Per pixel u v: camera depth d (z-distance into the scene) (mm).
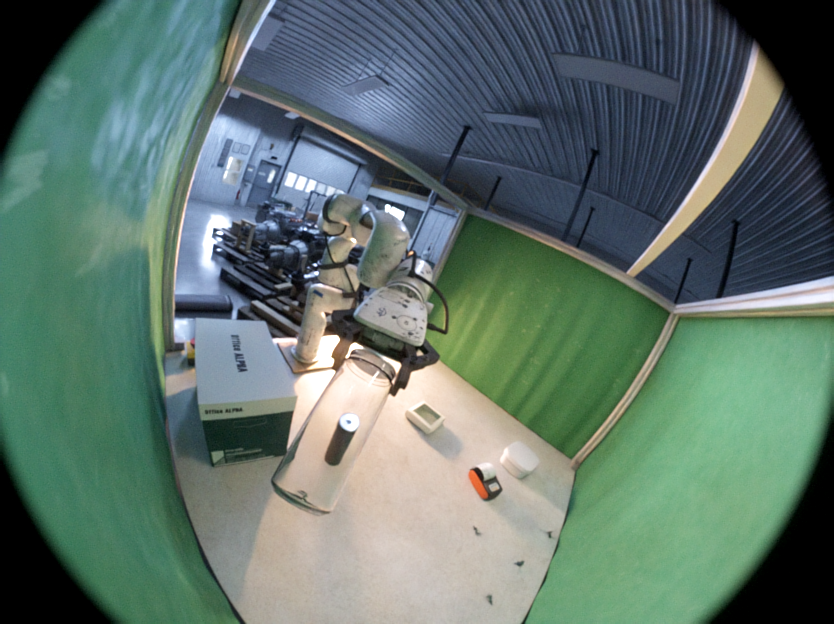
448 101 4245
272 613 153
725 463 117
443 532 482
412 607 258
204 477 350
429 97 4330
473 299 1374
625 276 834
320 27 2310
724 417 185
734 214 1445
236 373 434
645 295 785
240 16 120
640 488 340
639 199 3698
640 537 200
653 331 766
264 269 3197
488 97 3512
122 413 115
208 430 350
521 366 1179
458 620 231
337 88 4899
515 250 1224
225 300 2120
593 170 4002
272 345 580
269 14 1270
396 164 914
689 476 198
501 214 12030
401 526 471
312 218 6895
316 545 346
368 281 484
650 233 4594
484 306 1327
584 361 982
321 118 614
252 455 458
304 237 3580
